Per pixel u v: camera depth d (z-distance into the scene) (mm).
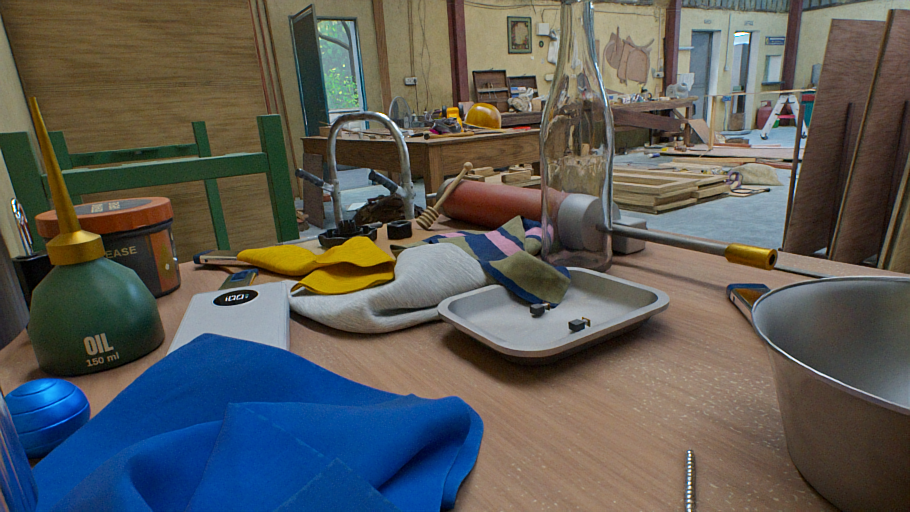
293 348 370
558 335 356
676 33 9762
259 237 1636
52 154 342
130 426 259
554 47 8442
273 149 805
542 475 228
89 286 348
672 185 4489
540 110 7487
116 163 1395
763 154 7286
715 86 11137
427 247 443
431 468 231
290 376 292
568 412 272
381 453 217
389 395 296
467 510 211
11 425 66
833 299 254
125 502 158
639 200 4594
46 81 1282
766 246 3385
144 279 482
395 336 378
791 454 221
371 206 4649
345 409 256
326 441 227
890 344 251
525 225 566
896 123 2585
